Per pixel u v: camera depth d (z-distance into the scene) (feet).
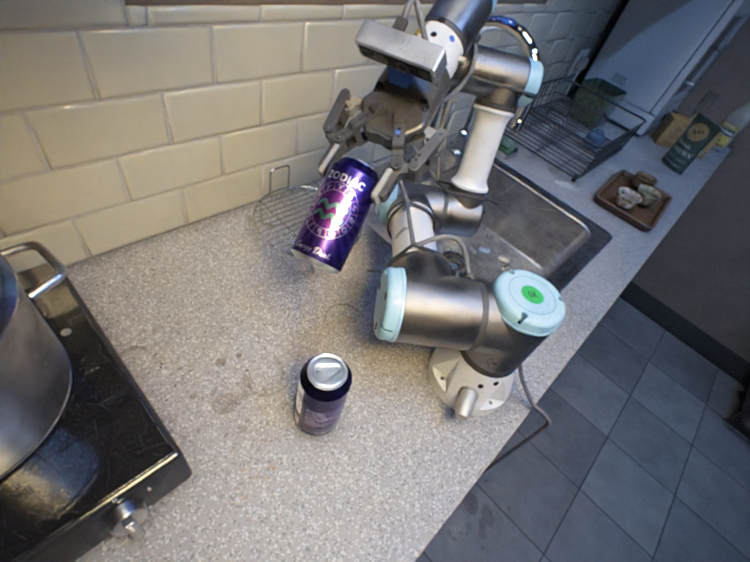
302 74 2.152
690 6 4.099
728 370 6.745
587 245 3.066
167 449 1.311
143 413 1.366
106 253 2.018
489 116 1.892
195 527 1.365
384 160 3.220
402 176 1.399
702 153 4.903
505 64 1.771
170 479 1.344
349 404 1.784
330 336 1.998
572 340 2.367
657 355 6.701
